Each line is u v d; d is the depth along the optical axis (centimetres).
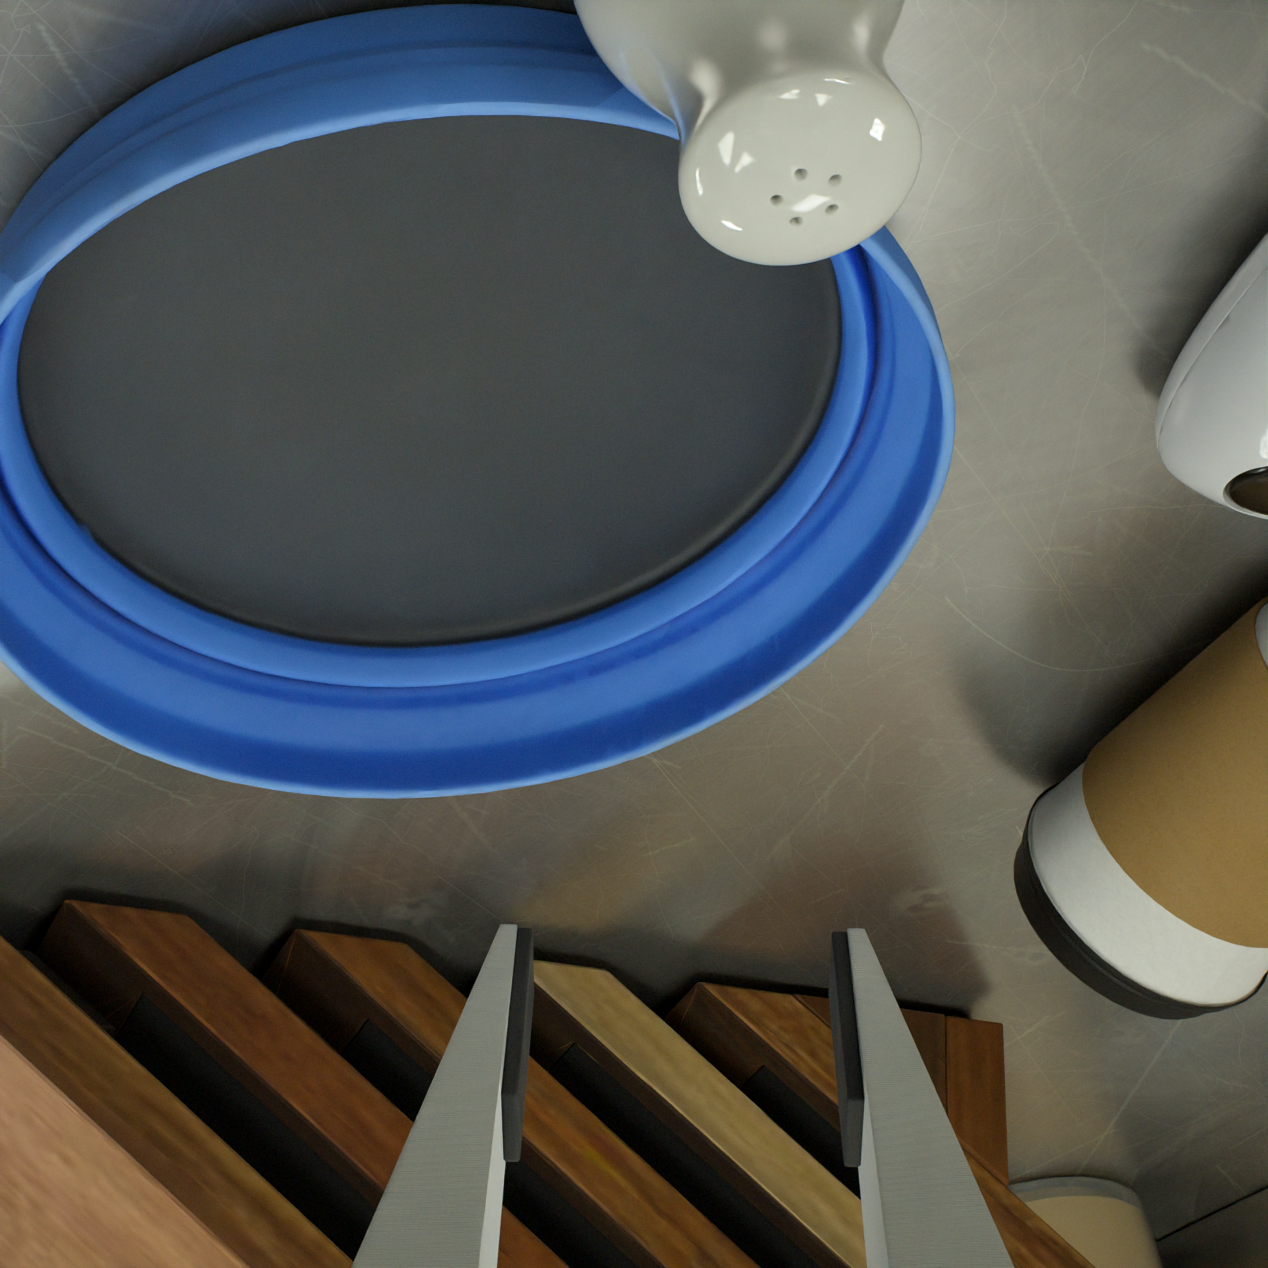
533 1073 57.4
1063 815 54.0
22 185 38.5
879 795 56.8
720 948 61.6
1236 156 41.8
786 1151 59.5
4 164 38.1
